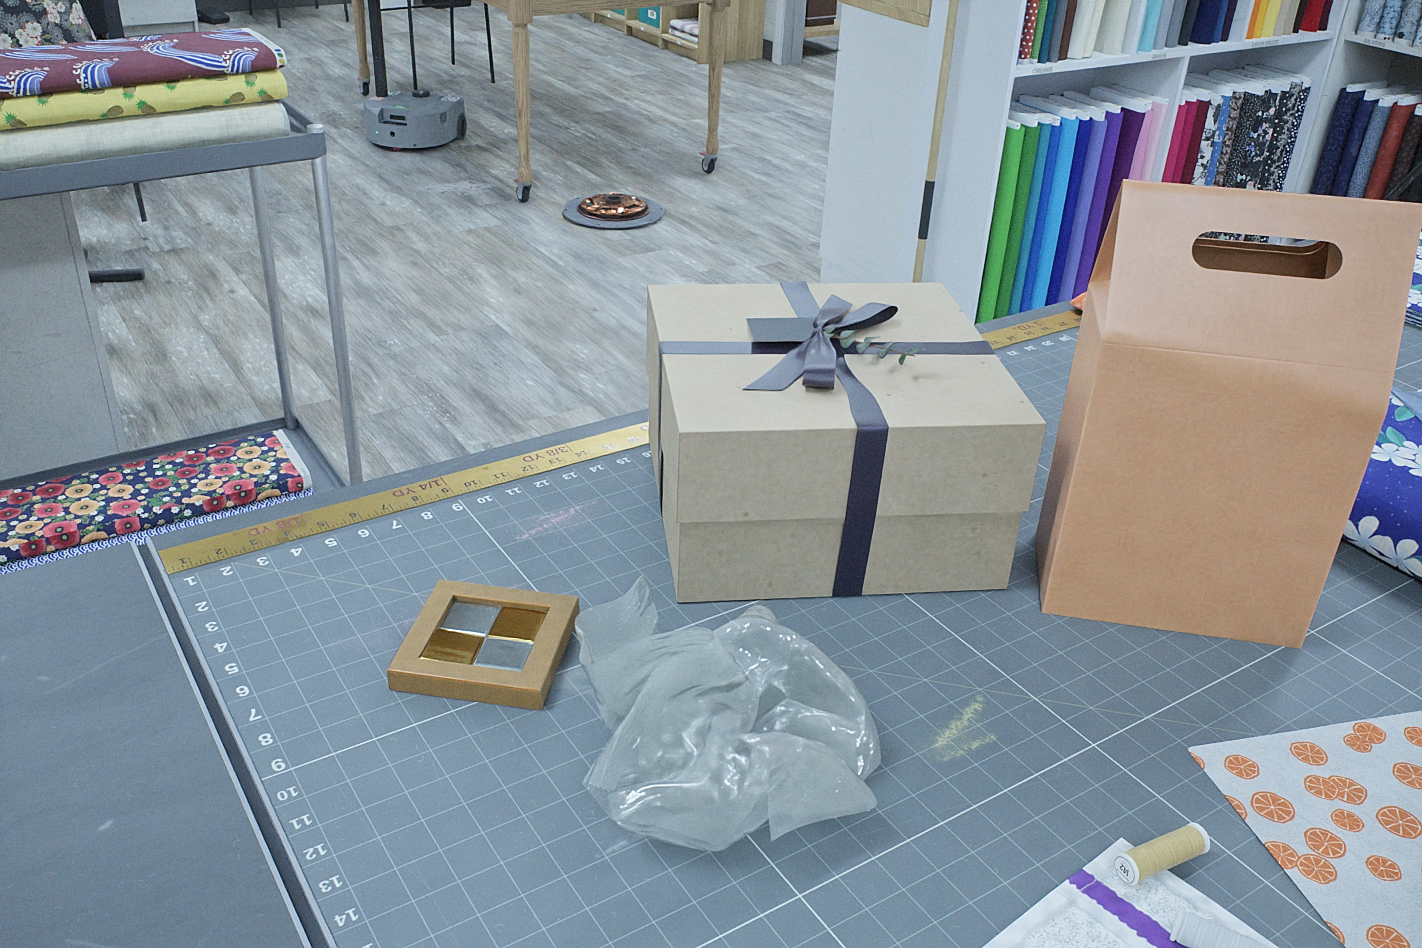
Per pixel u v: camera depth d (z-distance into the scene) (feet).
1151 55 10.579
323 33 21.776
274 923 2.081
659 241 13.511
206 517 7.348
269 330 11.161
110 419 8.147
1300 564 2.736
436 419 9.865
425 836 2.259
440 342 11.089
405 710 2.545
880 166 11.393
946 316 3.241
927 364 2.985
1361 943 2.129
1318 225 2.498
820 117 18.234
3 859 2.169
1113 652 2.806
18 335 7.596
